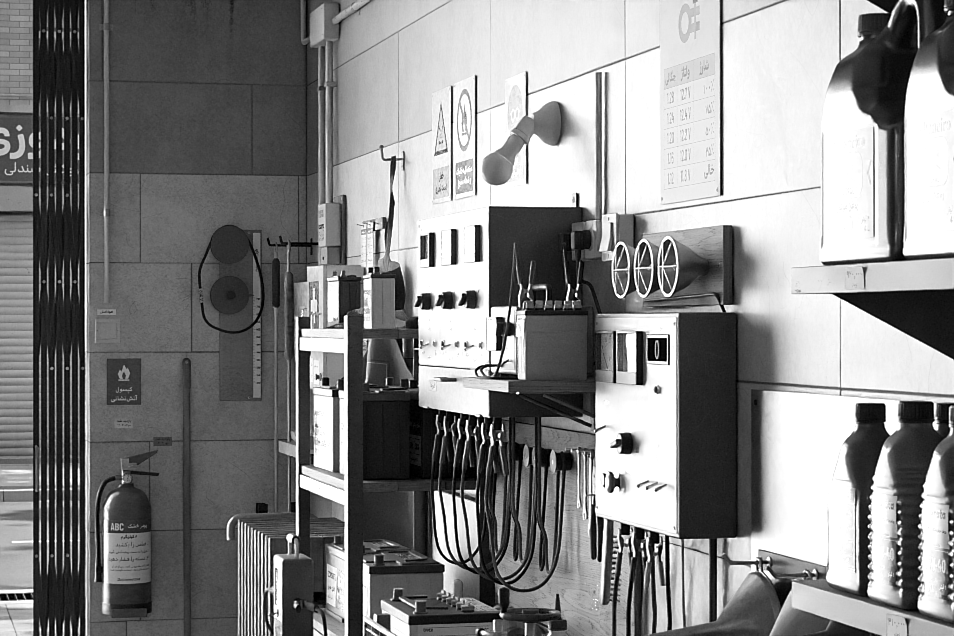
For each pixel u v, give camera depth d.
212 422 7.417
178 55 7.392
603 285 4.318
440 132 5.607
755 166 3.547
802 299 3.362
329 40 6.960
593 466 4.269
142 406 7.362
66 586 7.444
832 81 2.614
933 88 2.349
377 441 5.111
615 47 4.242
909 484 2.430
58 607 7.432
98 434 7.328
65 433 7.444
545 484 4.578
